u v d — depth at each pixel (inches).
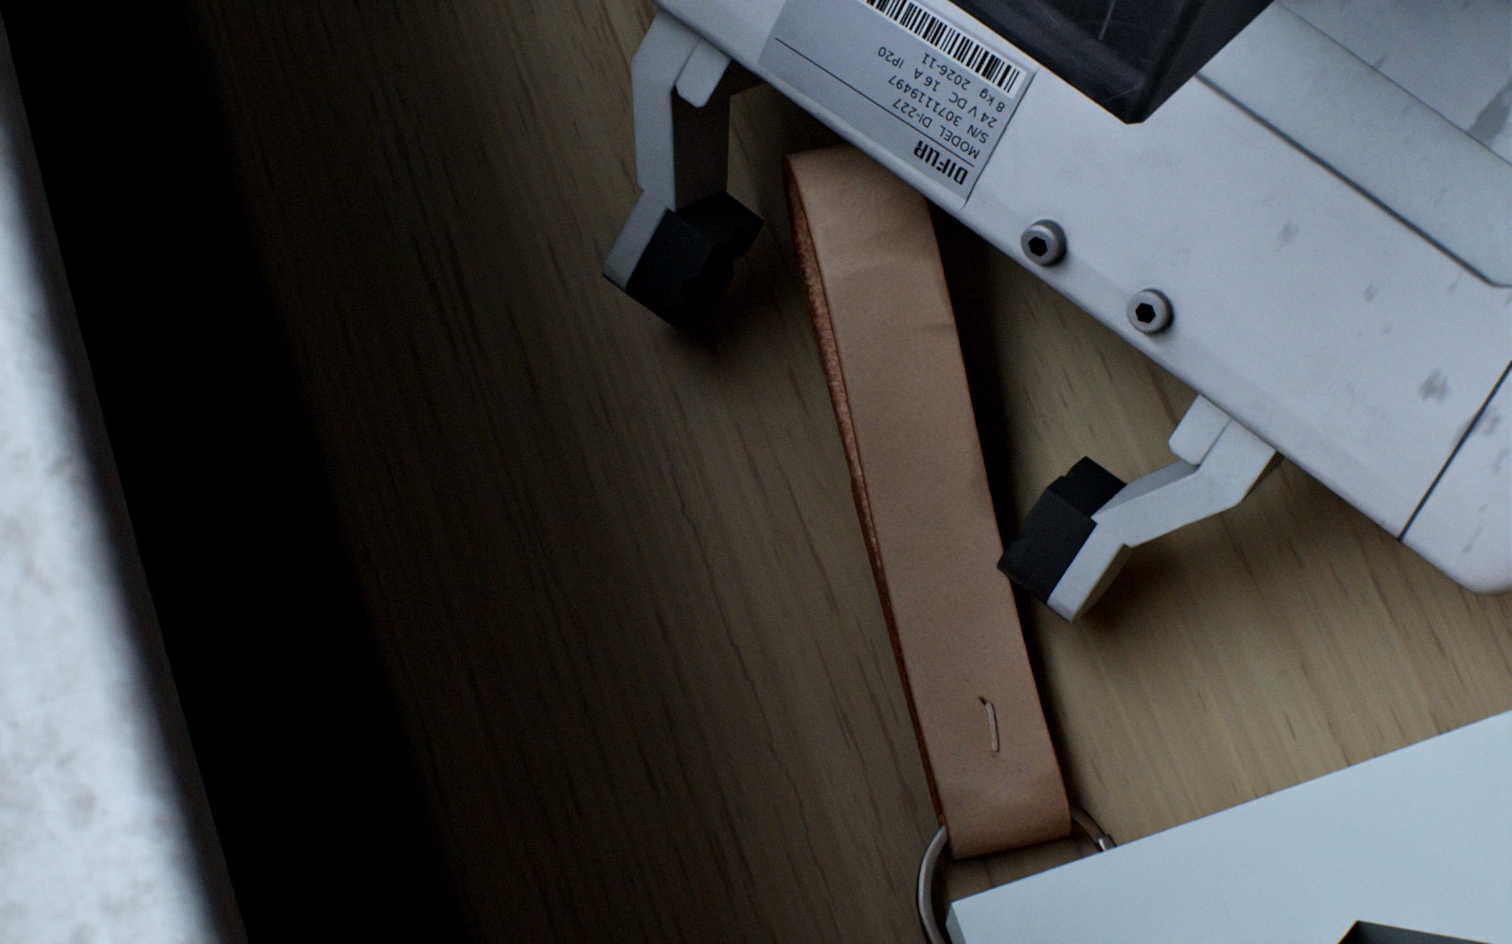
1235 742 18.10
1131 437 18.89
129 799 9.58
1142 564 18.55
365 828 42.13
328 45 19.95
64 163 31.04
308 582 43.59
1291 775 18.02
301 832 37.68
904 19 16.63
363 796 42.31
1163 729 18.13
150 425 32.64
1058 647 18.33
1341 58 15.73
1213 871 13.08
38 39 32.53
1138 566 18.54
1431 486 16.04
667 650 18.29
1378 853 13.12
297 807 38.61
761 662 18.27
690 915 17.63
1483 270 15.71
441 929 41.56
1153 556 18.57
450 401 18.93
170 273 41.83
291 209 19.46
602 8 20.09
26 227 10.49
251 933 25.05
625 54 19.94
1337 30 15.60
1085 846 17.83
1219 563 18.56
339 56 19.92
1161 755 18.06
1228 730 18.13
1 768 9.61
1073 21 12.27
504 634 18.32
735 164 19.62
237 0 20.09
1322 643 18.36
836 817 17.89
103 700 9.71
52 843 9.51
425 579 18.45
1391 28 15.46
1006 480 18.76
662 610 18.39
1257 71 15.95
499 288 19.25
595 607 18.39
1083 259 16.56
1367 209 15.80
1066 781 17.99
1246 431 16.76
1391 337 15.93
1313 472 16.39
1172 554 18.58
